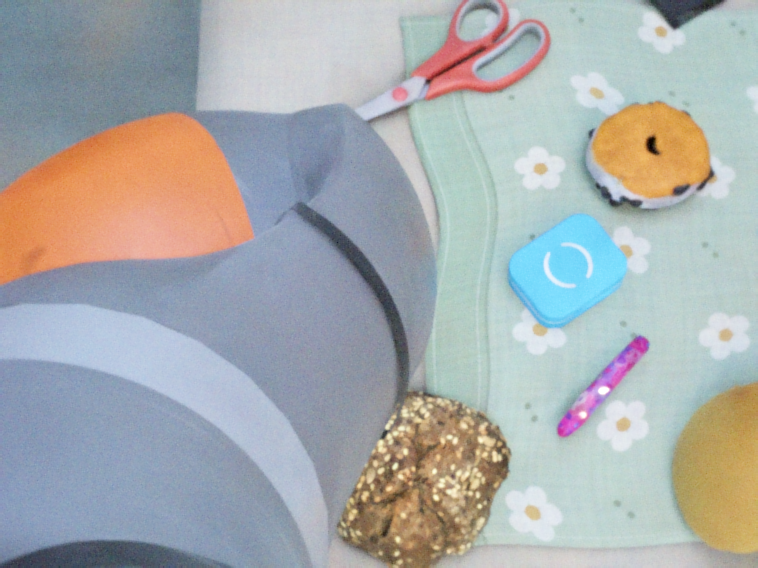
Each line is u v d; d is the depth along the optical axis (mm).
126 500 243
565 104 916
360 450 386
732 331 851
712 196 886
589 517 811
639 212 884
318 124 472
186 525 245
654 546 805
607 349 850
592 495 816
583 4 944
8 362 288
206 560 231
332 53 941
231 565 239
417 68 919
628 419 833
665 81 919
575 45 933
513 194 893
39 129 1282
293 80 935
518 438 832
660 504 812
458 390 844
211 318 337
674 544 805
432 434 798
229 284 356
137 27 1107
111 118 1261
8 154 1334
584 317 859
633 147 864
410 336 426
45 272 344
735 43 927
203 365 314
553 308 839
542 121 912
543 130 910
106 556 219
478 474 799
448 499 787
